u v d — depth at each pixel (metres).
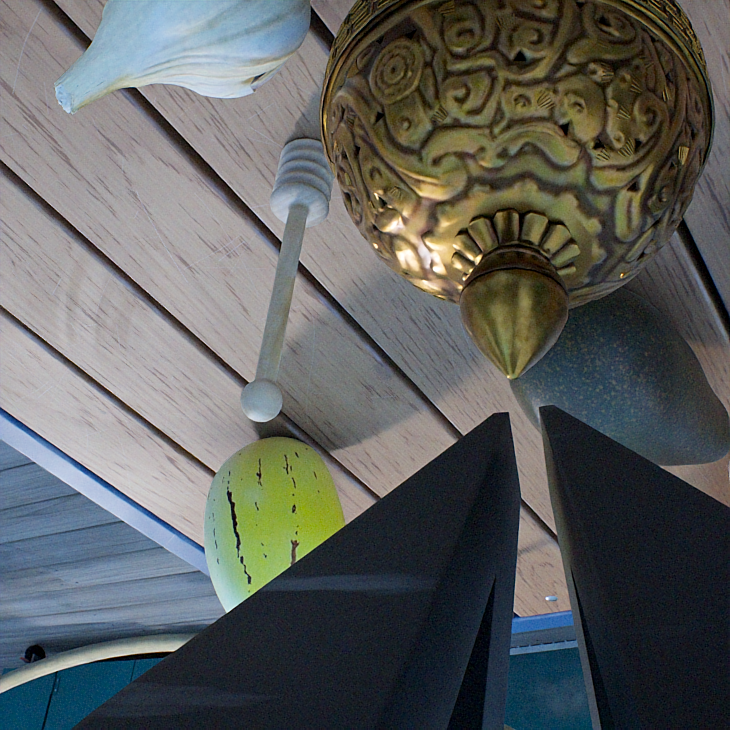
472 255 0.205
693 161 0.207
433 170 0.197
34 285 0.428
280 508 0.459
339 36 0.222
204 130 0.345
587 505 0.074
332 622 0.063
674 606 0.057
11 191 0.380
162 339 0.451
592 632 0.071
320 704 0.054
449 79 0.192
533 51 0.187
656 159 0.196
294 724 0.053
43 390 0.499
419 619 0.062
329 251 0.391
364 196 0.214
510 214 0.197
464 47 0.191
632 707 0.050
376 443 0.505
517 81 0.188
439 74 0.193
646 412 0.358
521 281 0.190
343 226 0.379
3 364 0.483
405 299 0.410
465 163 0.195
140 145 0.354
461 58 0.191
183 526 0.610
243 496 0.464
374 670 0.057
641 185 0.197
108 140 0.353
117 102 0.338
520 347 0.189
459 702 0.079
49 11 0.309
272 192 0.367
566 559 0.089
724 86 0.305
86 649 1.269
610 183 0.195
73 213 0.387
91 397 0.499
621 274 0.217
